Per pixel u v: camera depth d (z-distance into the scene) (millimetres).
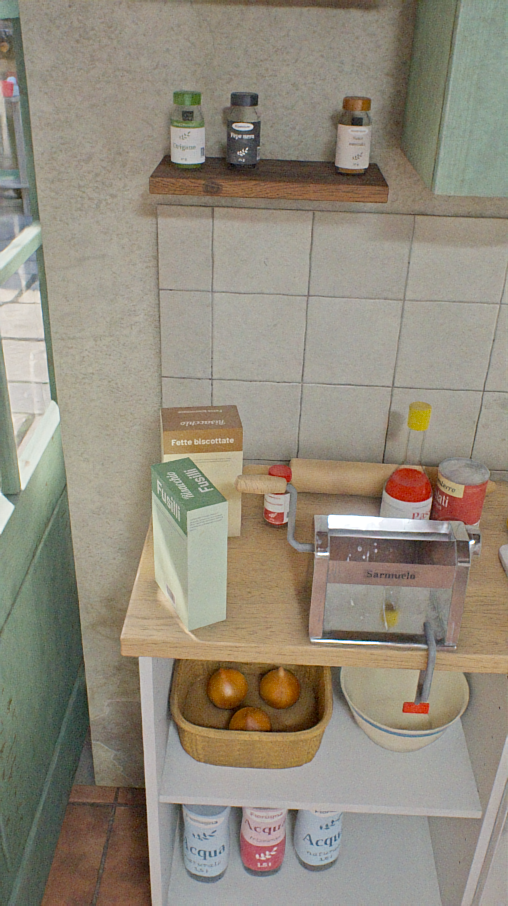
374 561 1011
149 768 1265
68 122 1167
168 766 1363
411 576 1018
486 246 1227
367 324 1295
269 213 1213
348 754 1396
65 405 1398
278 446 1413
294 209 1215
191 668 1506
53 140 1180
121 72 1132
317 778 1352
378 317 1289
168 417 1185
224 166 1122
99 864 1728
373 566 1013
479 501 1235
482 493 1230
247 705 1476
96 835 1784
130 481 1472
